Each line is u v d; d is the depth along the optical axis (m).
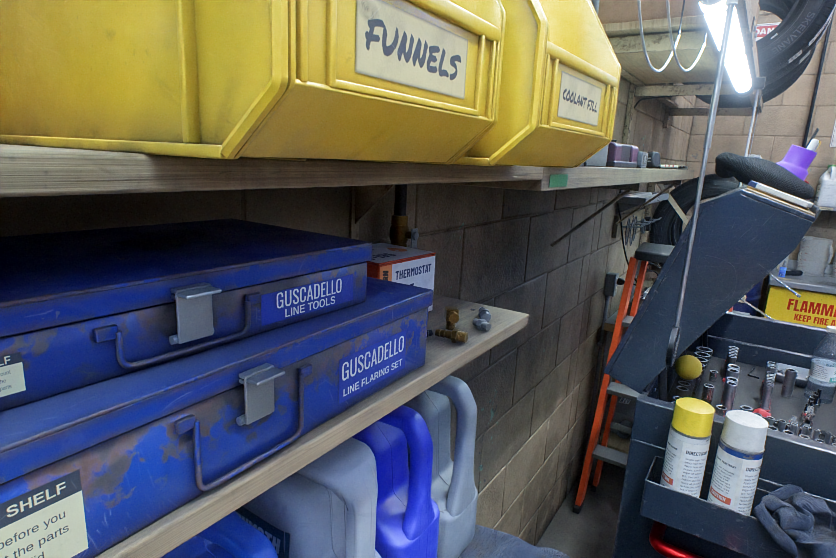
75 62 0.290
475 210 1.228
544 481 2.145
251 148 0.236
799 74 2.730
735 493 0.903
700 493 1.012
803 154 1.290
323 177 0.363
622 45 1.382
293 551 0.594
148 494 0.299
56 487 0.255
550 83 0.407
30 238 0.412
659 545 1.000
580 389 2.403
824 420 1.334
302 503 0.594
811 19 1.921
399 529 0.699
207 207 0.634
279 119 0.227
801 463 0.915
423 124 0.311
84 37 0.281
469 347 0.614
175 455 0.310
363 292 0.476
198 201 0.623
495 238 1.348
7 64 0.333
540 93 0.387
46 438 0.246
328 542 0.627
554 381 2.024
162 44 0.247
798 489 0.917
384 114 0.274
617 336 2.267
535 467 2.001
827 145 3.574
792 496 0.896
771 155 3.757
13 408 0.265
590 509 2.459
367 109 0.260
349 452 0.598
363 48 0.245
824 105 3.551
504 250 1.409
